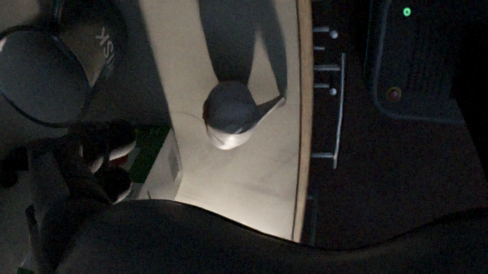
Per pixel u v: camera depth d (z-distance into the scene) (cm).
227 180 39.8
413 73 78.9
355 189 133.8
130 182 16.7
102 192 8.8
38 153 11.3
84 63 28.4
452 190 110.1
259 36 30.0
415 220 126.2
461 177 105.4
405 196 123.5
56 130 46.6
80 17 30.4
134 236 5.8
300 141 33.7
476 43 59.7
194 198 43.3
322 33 110.0
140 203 6.6
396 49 78.6
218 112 29.8
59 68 37.9
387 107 87.5
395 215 130.2
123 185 16.3
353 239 147.4
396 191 124.7
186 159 40.6
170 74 35.7
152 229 5.7
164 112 38.4
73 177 9.2
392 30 76.8
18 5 38.6
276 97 31.7
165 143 37.1
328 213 146.3
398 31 76.1
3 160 51.3
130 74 37.6
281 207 38.6
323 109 123.6
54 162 10.3
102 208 7.6
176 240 5.4
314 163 136.8
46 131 47.5
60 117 32.9
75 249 6.5
